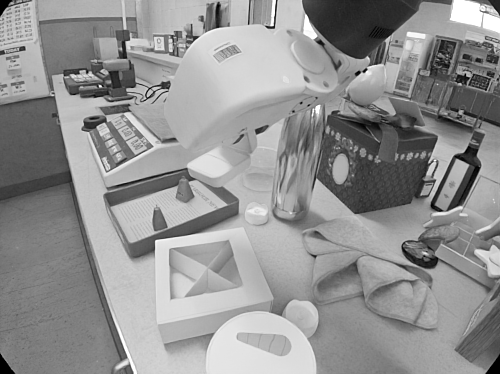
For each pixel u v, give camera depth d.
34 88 1.707
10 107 1.660
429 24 6.471
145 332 0.264
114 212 0.431
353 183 0.470
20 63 1.555
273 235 0.413
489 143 4.126
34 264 1.383
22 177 1.913
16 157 1.826
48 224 1.690
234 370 0.144
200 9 3.096
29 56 1.593
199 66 0.142
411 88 6.909
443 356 0.250
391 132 0.425
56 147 1.991
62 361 0.960
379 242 0.381
